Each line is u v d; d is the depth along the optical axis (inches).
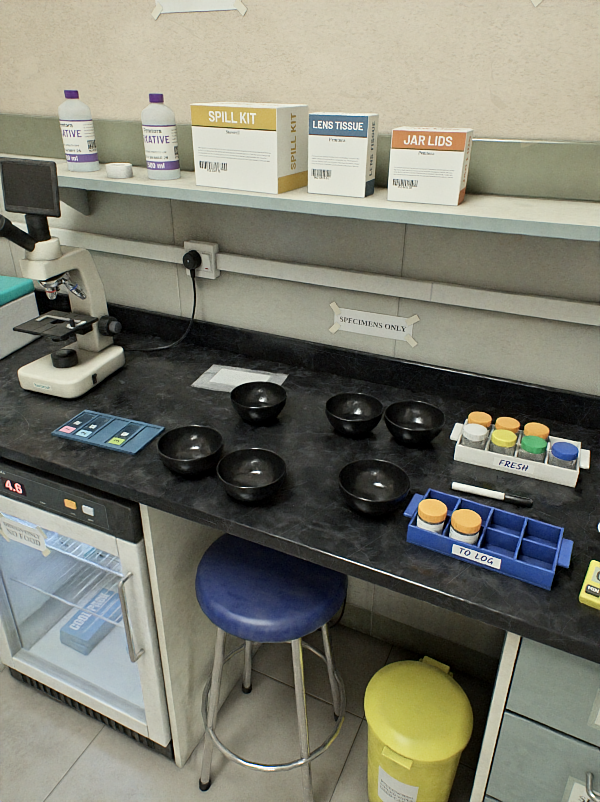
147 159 51.71
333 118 43.92
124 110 57.27
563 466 44.45
